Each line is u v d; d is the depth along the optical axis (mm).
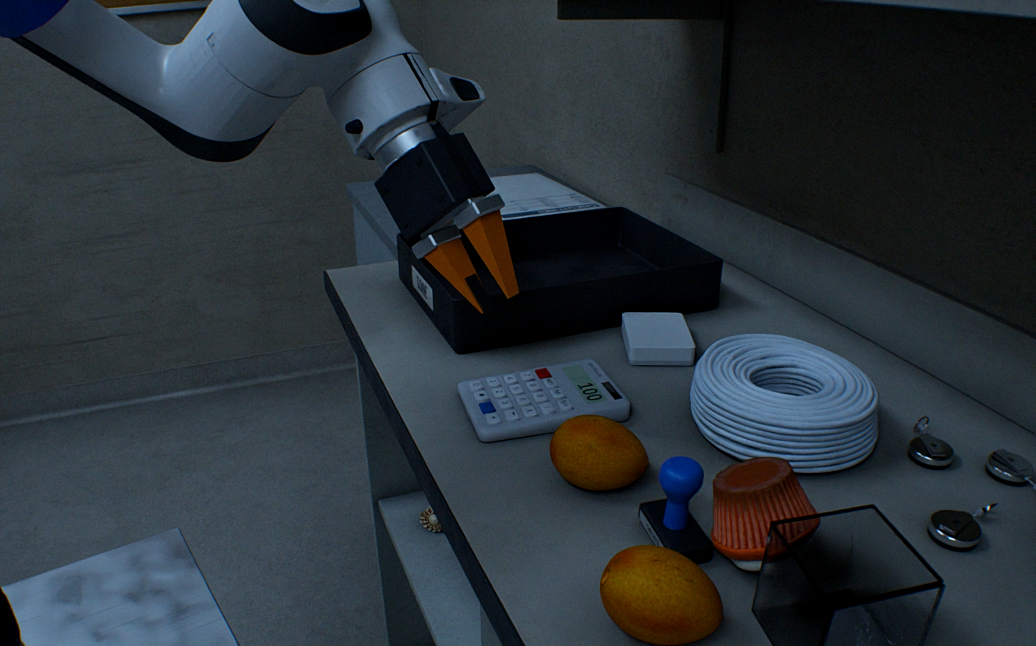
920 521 574
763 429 626
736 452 649
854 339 878
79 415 2454
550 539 572
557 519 594
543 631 488
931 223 780
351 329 925
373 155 622
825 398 642
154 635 692
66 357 2399
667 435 700
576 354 852
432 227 633
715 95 1078
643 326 863
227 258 2479
